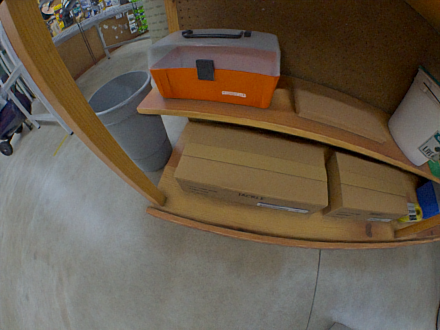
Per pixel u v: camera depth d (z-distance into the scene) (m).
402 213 0.339
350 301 0.384
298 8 0.237
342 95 0.349
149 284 0.457
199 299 0.441
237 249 0.540
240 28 0.326
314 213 0.485
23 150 0.832
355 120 0.296
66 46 1.072
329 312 0.377
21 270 0.303
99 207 0.603
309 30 0.279
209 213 0.493
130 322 0.359
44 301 0.273
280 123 0.307
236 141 0.498
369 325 0.288
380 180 0.409
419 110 0.189
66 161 0.739
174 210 0.495
